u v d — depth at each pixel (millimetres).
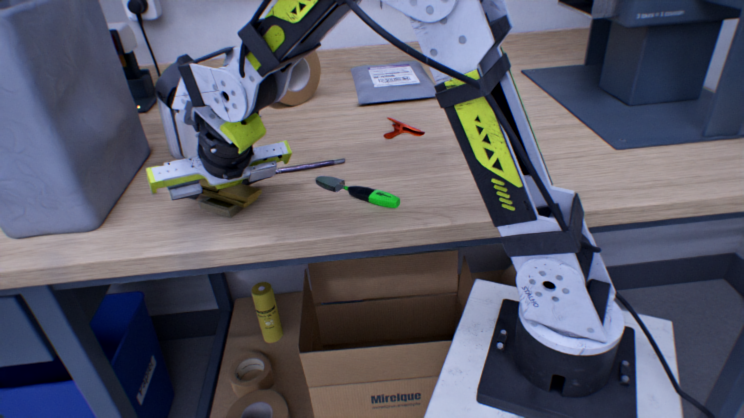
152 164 840
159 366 1394
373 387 1109
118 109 759
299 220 660
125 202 732
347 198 702
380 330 1386
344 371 1060
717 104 754
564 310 422
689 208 652
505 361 498
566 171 729
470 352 529
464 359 522
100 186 687
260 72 453
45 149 597
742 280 1706
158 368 1385
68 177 619
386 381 1100
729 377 948
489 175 392
